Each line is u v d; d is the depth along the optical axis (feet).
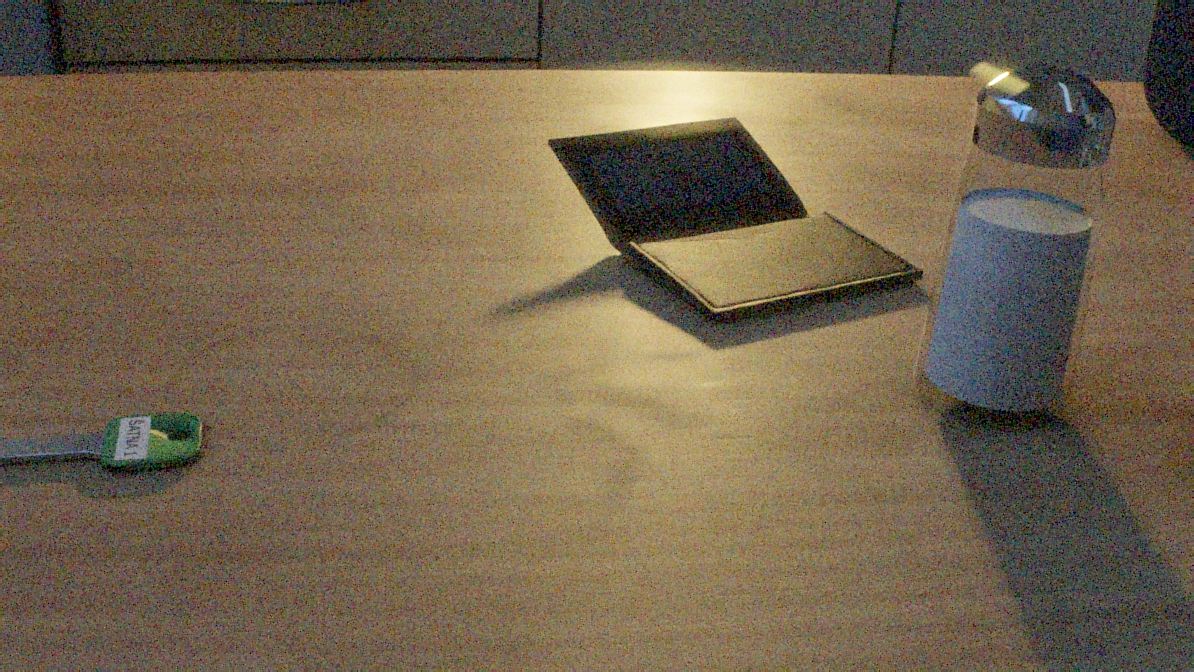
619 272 1.288
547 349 1.124
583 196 1.376
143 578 0.798
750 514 0.904
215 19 4.192
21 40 3.798
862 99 1.954
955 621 0.802
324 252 1.298
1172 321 1.249
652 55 4.503
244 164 1.535
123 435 0.939
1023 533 0.896
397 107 1.785
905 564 0.857
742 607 0.807
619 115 1.799
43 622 0.751
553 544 0.860
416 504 0.894
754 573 0.841
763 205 1.436
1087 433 1.033
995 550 0.876
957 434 1.022
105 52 4.174
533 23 4.382
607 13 4.410
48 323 1.119
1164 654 0.776
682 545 0.866
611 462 0.959
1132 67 4.830
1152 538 0.895
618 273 1.286
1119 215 1.533
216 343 1.102
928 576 0.845
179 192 1.438
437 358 1.098
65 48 4.144
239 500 0.886
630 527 0.883
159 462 0.912
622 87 1.939
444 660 0.747
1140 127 1.916
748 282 1.243
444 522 0.876
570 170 1.395
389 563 0.830
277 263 1.266
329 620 0.774
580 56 4.462
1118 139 1.845
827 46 4.594
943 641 0.783
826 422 1.030
